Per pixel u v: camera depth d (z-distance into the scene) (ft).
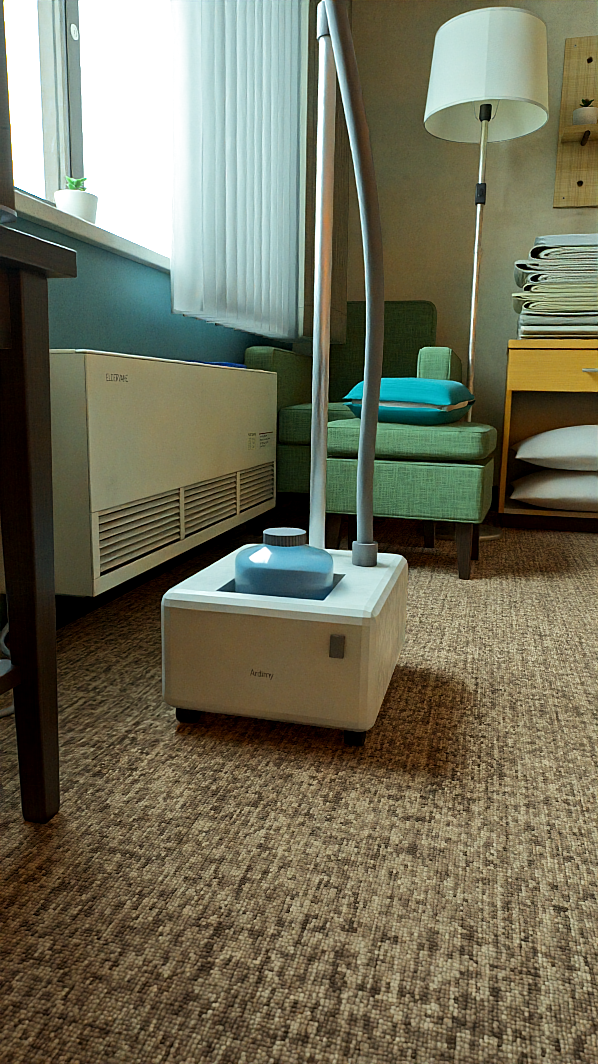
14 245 2.088
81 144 5.515
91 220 5.069
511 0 8.896
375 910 2.181
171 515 5.037
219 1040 1.733
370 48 9.383
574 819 2.674
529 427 9.546
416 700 3.696
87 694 3.692
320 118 3.599
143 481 4.535
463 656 4.338
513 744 3.245
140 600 5.371
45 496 2.426
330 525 6.472
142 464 4.508
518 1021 1.802
